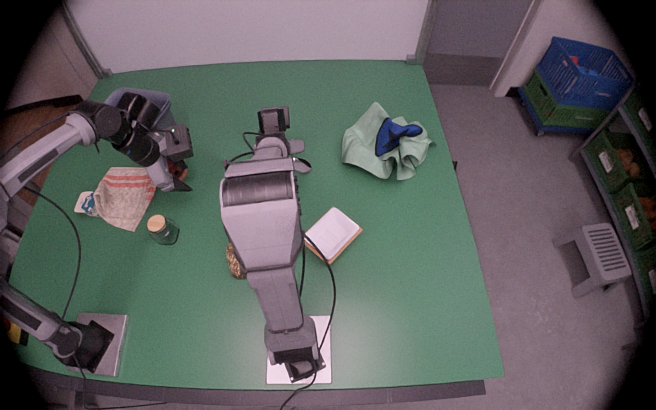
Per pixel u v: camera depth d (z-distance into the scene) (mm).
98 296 669
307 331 448
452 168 855
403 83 1035
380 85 1028
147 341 625
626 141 1720
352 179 835
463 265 715
